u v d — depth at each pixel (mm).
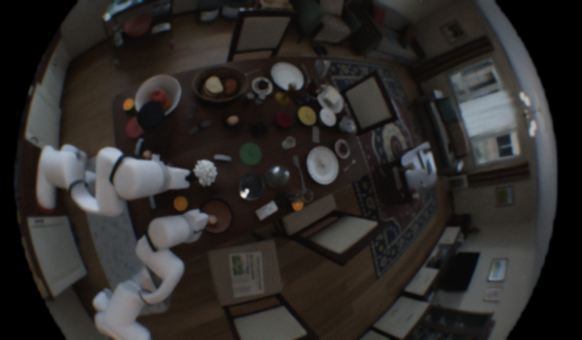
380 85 1177
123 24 1026
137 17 964
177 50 1470
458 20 1650
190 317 1253
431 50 2739
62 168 191
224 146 852
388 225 983
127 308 264
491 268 1579
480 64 1804
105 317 214
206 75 801
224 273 1028
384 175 2382
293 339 726
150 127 501
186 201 729
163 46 1403
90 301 779
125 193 262
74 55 730
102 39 963
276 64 997
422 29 2620
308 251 1799
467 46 1853
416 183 1997
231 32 1737
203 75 785
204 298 1346
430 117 2828
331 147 1096
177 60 1469
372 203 2223
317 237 1104
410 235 2552
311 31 1838
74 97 910
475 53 1731
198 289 1341
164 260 364
